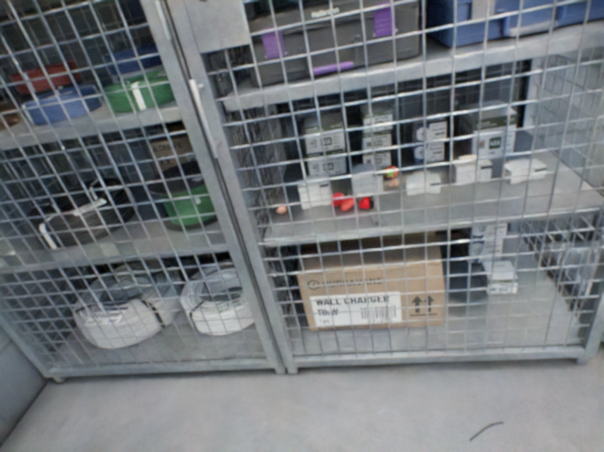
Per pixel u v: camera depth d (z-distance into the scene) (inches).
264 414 45.03
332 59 31.70
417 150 46.83
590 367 42.28
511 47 26.01
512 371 43.59
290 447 41.22
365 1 29.33
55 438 47.89
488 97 49.57
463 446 38.03
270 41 30.89
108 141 58.65
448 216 33.44
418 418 41.17
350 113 52.48
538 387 41.51
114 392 52.08
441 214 37.21
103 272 69.60
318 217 41.24
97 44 50.94
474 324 45.59
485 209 36.49
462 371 44.75
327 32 30.64
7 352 50.48
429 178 40.83
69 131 35.06
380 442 39.86
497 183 39.98
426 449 38.45
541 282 49.05
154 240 44.03
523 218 35.22
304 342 48.28
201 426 45.32
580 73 47.05
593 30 25.03
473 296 49.26
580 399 39.67
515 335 43.28
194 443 43.73
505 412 39.99
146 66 43.22
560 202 35.14
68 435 47.87
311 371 48.74
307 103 52.29
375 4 29.37
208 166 32.86
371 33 30.38
